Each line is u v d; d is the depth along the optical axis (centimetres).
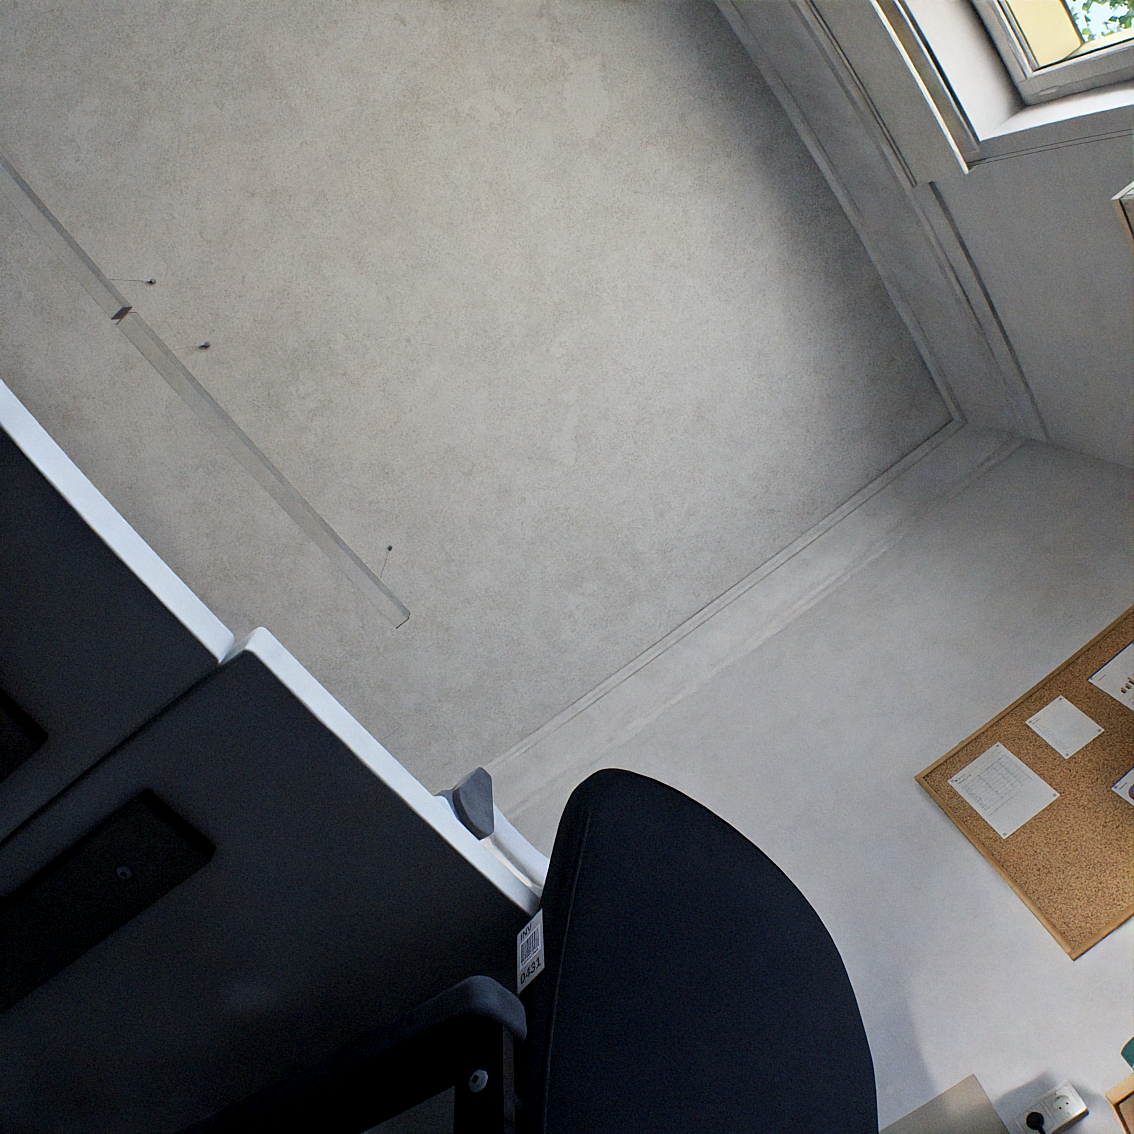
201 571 320.7
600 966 36.0
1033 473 302.7
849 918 206.5
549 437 320.5
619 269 298.8
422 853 38.1
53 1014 39.6
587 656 361.2
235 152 262.6
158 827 34.1
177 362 239.4
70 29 234.7
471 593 341.6
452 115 269.0
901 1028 171.1
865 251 308.0
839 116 276.4
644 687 363.3
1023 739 211.4
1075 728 201.3
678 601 357.1
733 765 291.0
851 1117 42.9
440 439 314.5
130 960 38.6
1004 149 213.8
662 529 342.7
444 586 338.6
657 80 273.1
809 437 335.8
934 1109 149.3
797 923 50.5
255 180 267.6
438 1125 47.3
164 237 269.9
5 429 27.3
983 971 168.6
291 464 309.6
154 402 292.2
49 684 31.4
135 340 231.1
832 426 335.3
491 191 281.4
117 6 234.8
